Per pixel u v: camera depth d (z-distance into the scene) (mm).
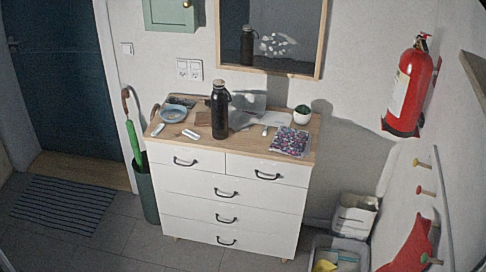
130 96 2160
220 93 1617
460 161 1101
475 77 492
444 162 1257
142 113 2230
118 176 2856
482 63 530
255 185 1877
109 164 2944
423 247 1160
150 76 2032
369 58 1659
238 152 1748
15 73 2535
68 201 2711
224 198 1997
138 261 2381
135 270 2338
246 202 1978
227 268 2345
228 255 2407
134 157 2325
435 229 1206
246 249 2263
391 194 2026
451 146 1200
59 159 2999
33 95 2664
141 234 2519
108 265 2361
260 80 1897
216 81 1606
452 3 1148
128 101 2190
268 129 1842
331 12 1554
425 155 1502
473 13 926
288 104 1956
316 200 2387
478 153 958
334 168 2174
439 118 1360
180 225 2253
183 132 1827
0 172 2774
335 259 2326
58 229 2547
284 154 1725
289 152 1712
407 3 1410
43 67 2463
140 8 1751
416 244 1179
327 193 2323
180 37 1825
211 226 2188
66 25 2175
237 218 2084
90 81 2460
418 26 1470
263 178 1770
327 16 1573
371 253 2271
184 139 1801
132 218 2608
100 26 1851
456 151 1146
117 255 2411
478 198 925
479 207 910
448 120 1252
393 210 1923
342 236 2341
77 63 2371
